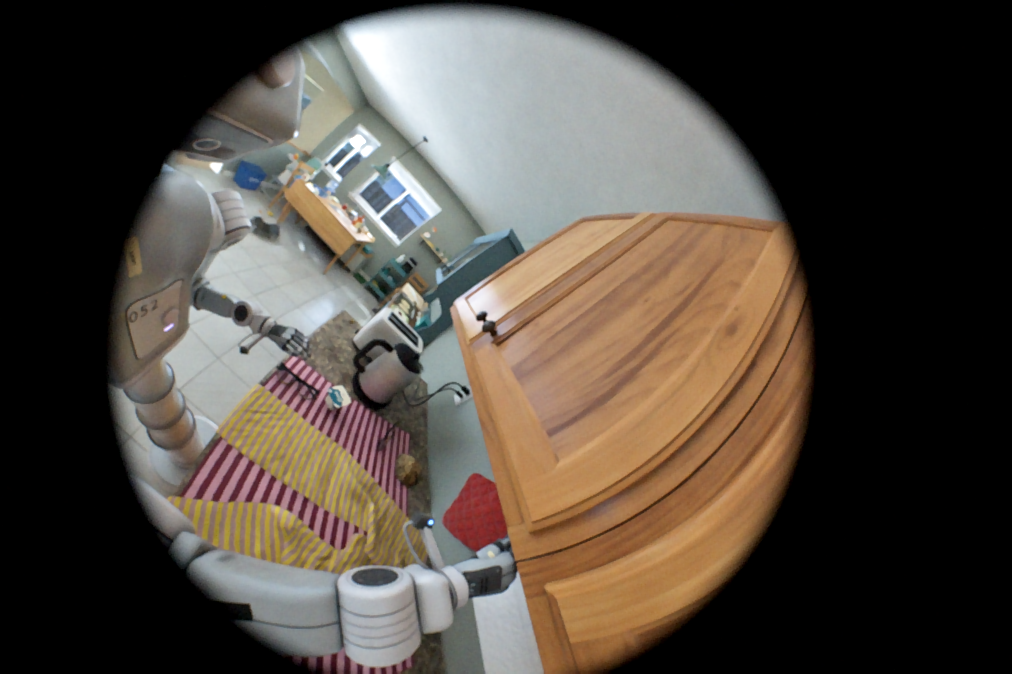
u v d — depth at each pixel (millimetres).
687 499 53
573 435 156
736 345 61
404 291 1921
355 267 2715
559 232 554
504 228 2178
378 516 331
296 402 349
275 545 119
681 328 124
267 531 126
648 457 89
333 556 177
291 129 52
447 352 1173
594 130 334
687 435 75
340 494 300
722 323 79
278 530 141
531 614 55
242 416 207
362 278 3061
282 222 1584
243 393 657
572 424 164
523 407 212
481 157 1174
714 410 65
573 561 78
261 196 1253
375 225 2691
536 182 972
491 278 624
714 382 71
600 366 183
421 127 1266
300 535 166
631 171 368
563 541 96
